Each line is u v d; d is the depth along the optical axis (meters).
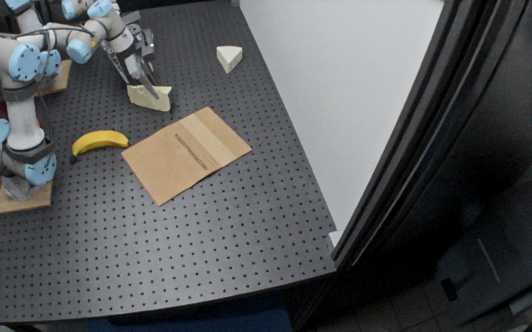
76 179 0.889
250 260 0.798
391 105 0.560
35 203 0.813
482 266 1.335
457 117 0.924
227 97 1.127
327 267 0.800
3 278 0.683
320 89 0.832
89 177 0.897
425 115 0.427
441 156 1.062
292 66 0.991
